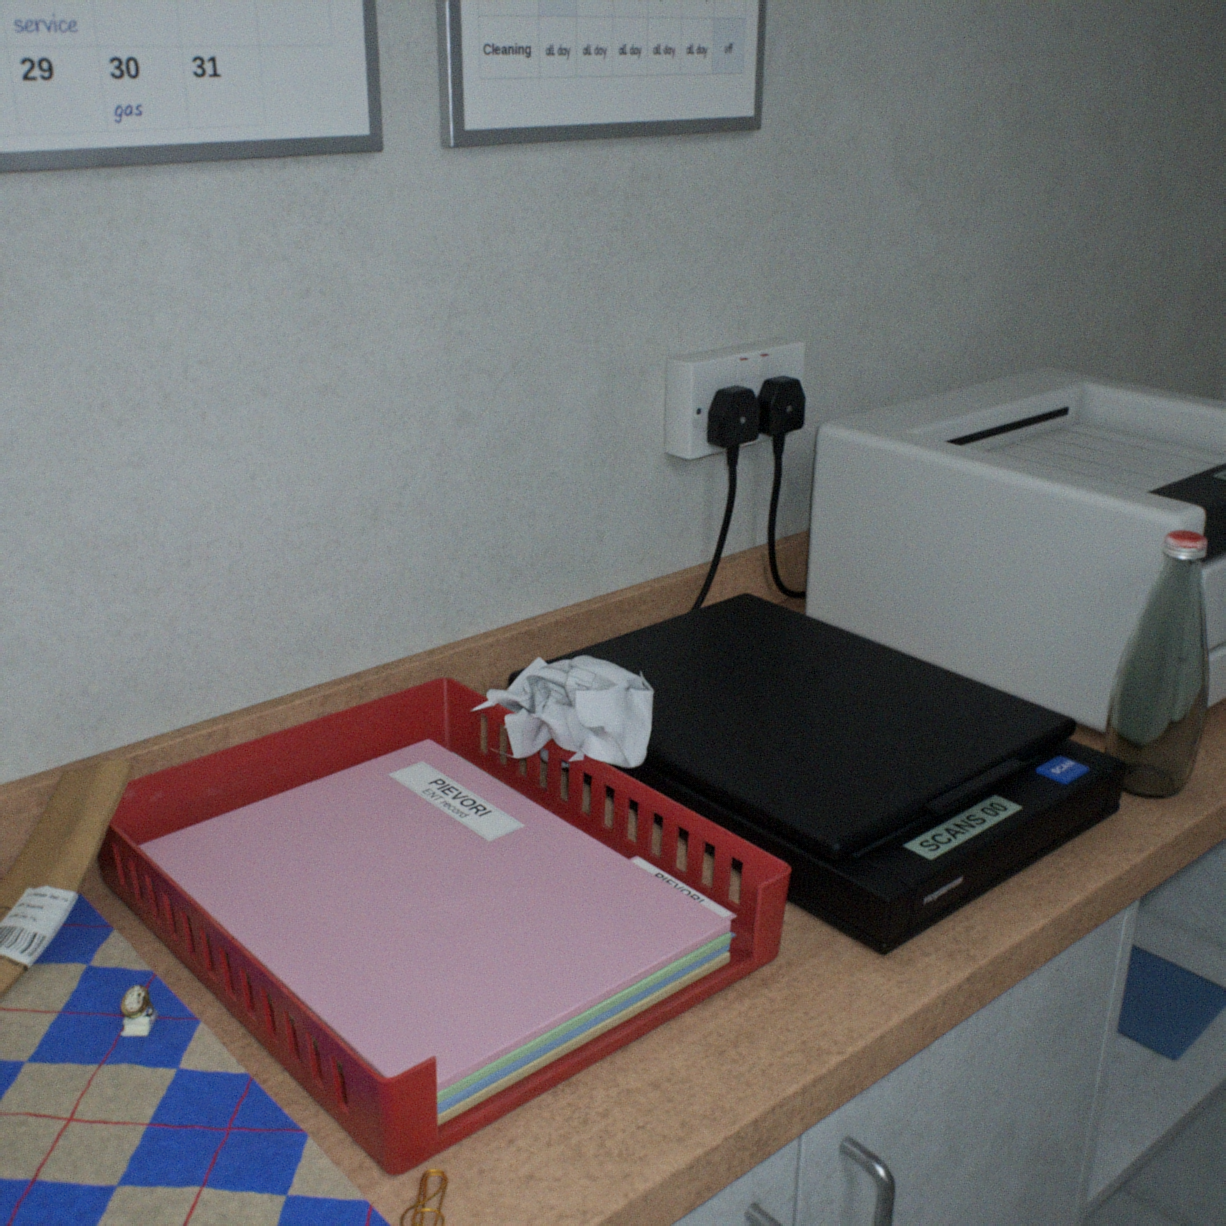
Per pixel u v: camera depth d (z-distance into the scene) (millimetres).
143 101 865
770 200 1266
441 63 1002
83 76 838
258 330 976
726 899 900
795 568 1414
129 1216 675
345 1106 726
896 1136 915
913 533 1228
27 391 885
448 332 1080
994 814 945
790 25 1220
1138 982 1486
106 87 849
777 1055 790
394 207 1017
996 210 1491
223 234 939
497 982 798
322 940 834
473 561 1161
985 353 1553
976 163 1445
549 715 959
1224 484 1118
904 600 1254
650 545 1293
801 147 1272
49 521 918
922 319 1462
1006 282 1540
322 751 1036
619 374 1207
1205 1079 1354
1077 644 1130
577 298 1153
